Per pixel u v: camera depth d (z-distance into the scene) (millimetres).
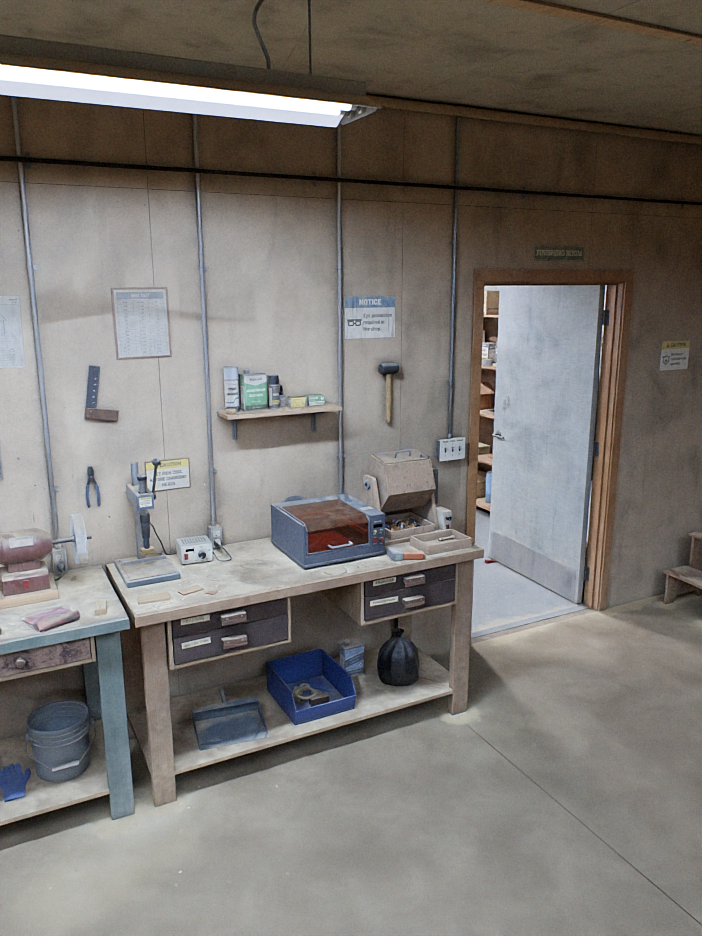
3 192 2836
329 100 2115
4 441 3019
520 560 5427
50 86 2012
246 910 2525
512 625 4637
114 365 3152
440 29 2551
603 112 3789
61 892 2602
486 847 2804
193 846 2815
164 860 2747
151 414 3266
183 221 3158
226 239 3256
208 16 2418
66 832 2890
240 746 3194
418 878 2658
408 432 3891
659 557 5005
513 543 5483
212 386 3364
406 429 3882
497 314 6553
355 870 2697
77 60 1889
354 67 2992
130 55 1942
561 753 3365
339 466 3724
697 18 2451
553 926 2455
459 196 3738
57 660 2698
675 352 4665
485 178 3784
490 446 7167
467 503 4150
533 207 3955
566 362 4776
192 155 3119
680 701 3780
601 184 4129
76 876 2673
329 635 3930
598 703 3766
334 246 3491
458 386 3974
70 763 2942
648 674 4044
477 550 3458
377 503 3555
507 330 5291
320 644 3916
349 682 3488
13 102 2767
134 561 3217
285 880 2652
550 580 5142
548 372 4943
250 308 3369
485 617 4750
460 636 3581
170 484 3366
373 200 3532
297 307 3470
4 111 2783
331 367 3613
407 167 3576
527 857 2754
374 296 3636
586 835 2862
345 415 3702
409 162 3575
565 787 3137
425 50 2779
